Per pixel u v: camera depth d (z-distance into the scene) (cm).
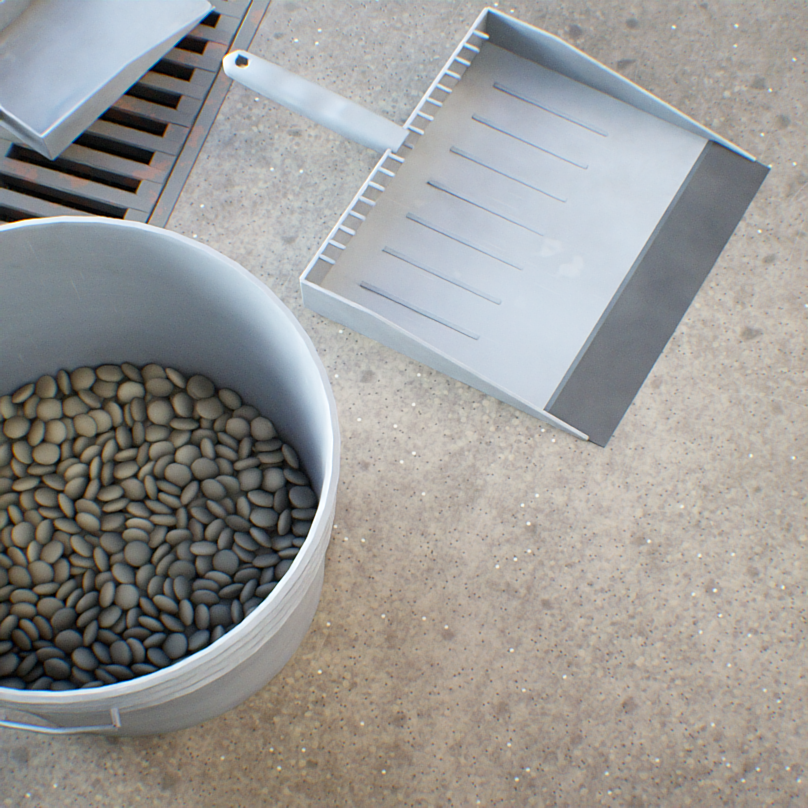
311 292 121.0
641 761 114.8
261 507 113.7
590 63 126.6
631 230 126.0
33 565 111.9
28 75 130.1
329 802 114.0
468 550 119.2
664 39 131.3
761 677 116.5
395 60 130.7
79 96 129.6
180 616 111.4
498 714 115.8
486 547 119.3
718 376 123.1
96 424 113.9
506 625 117.6
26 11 131.8
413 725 115.6
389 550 119.2
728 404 122.5
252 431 114.9
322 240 126.2
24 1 131.1
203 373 115.3
